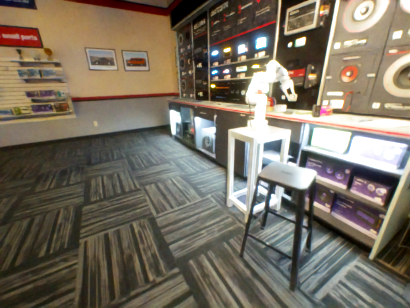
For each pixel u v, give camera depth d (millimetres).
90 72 4144
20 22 3400
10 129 3757
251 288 1088
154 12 4426
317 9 1428
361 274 1146
